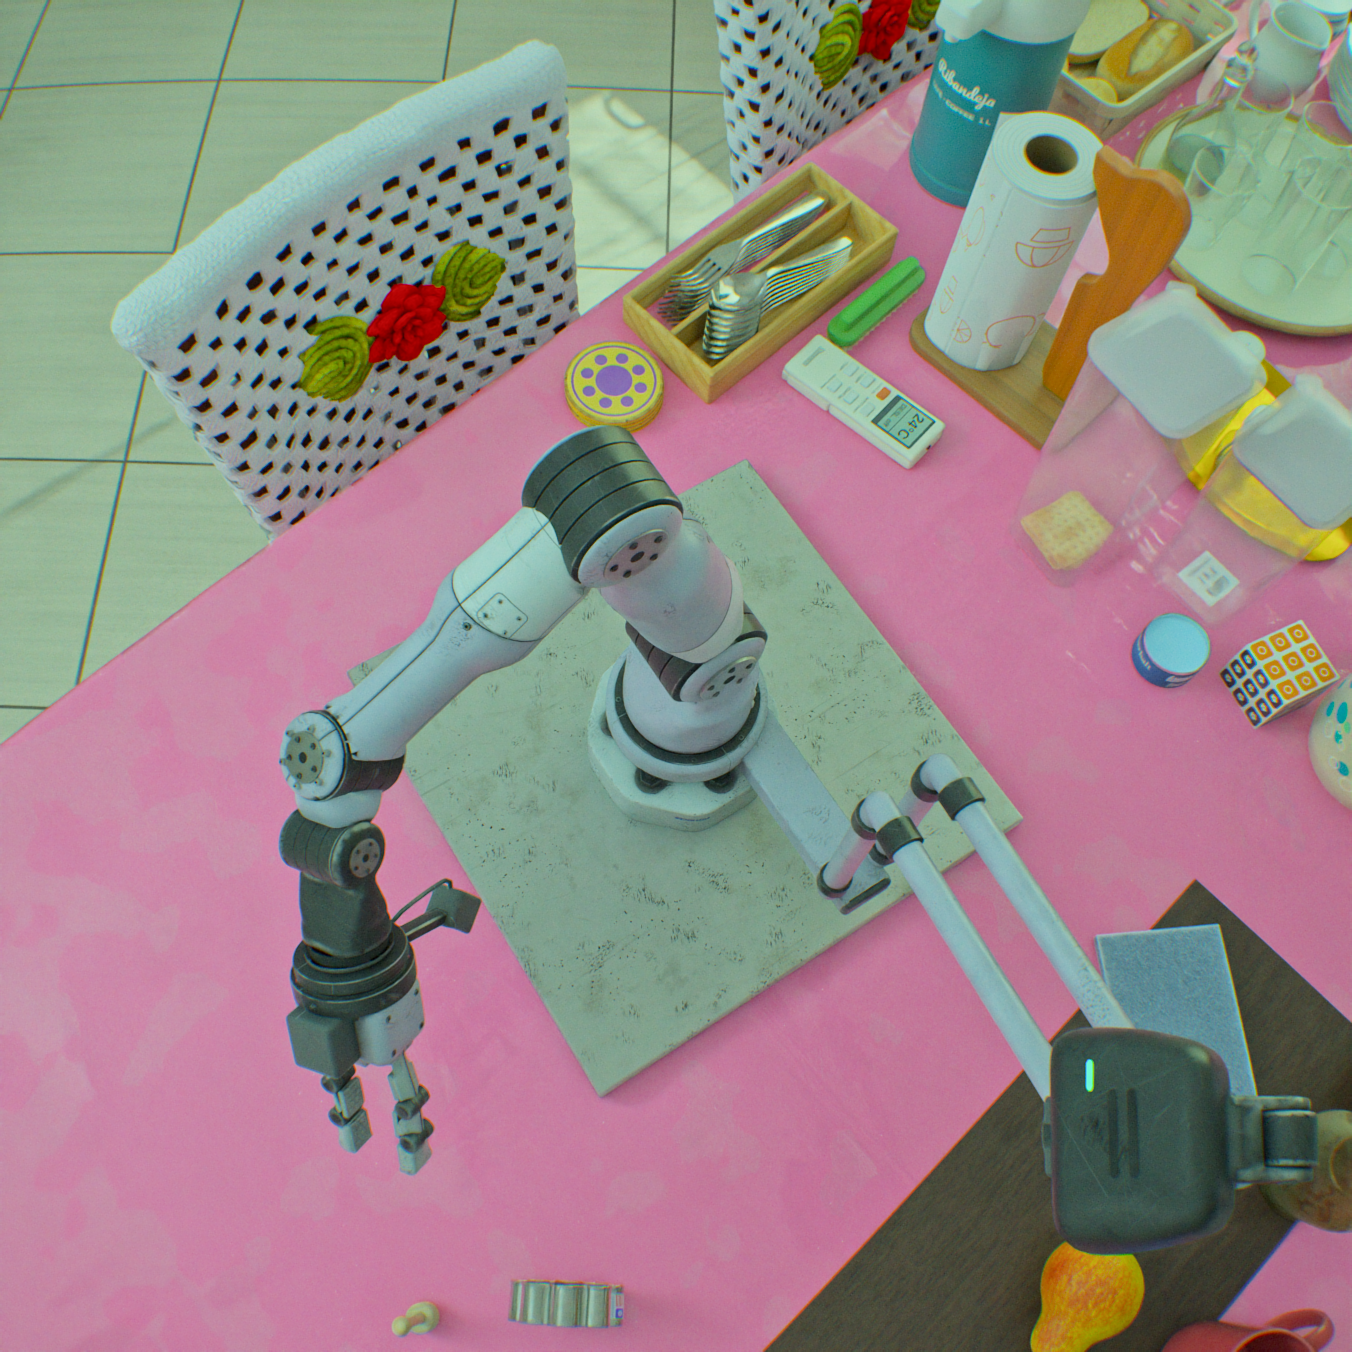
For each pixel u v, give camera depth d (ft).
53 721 3.401
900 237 4.220
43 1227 2.951
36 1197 2.980
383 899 2.355
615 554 2.009
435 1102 3.128
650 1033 3.148
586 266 7.305
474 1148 3.091
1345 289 4.190
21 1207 2.963
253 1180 3.039
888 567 3.750
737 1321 2.969
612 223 7.426
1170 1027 3.241
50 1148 3.035
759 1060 3.199
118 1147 3.050
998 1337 2.969
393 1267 2.980
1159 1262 3.045
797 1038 3.224
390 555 3.672
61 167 7.452
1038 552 3.791
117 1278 2.925
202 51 7.855
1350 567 3.819
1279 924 3.389
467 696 3.467
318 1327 2.920
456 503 3.745
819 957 3.304
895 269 4.016
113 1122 3.071
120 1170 3.029
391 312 3.821
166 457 6.706
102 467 6.667
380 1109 3.116
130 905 3.277
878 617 3.686
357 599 3.621
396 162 3.478
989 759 3.534
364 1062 2.446
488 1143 3.097
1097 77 4.474
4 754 3.358
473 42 7.946
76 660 6.247
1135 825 3.479
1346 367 4.110
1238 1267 3.044
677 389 3.950
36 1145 3.034
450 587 2.109
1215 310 4.169
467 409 3.830
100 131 7.571
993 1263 3.034
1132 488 3.890
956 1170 3.113
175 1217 2.996
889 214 4.249
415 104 3.483
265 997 3.205
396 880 3.333
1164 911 3.390
